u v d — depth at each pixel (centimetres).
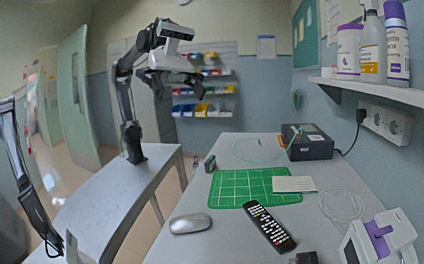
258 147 87.6
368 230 23.4
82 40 128.9
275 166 68.6
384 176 41.8
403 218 20.6
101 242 21.0
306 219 39.5
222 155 79.0
